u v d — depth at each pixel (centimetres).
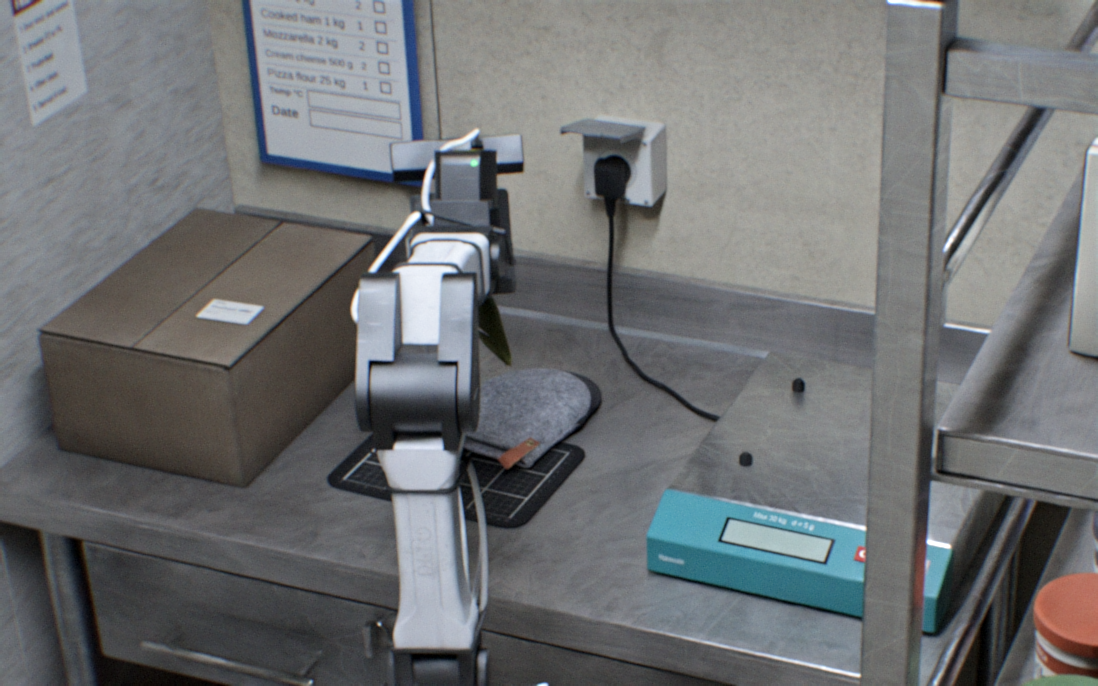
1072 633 149.4
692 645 216.0
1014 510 166.0
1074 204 149.7
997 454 125.0
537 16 256.4
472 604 187.9
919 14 110.0
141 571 242.5
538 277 270.4
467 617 185.7
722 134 255.2
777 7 244.6
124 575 243.9
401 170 209.7
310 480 242.5
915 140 113.5
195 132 274.9
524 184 268.7
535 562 228.2
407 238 200.9
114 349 238.0
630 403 255.0
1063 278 140.6
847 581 216.2
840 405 238.9
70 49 247.6
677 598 222.3
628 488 239.7
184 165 273.9
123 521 236.8
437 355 175.5
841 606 218.0
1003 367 131.2
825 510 221.6
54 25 244.1
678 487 225.8
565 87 259.8
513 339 268.4
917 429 122.2
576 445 246.9
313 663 238.5
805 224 257.1
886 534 126.5
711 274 265.2
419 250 188.3
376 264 197.3
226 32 273.7
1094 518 160.8
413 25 259.4
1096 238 128.0
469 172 200.3
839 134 249.6
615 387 258.2
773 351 263.1
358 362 174.1
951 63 111.2
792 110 250.3
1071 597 152.9
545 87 260.8
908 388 121.1
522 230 272.2
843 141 249.9
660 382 258.9
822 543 218.6
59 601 253.1
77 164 253.0
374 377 174.0
